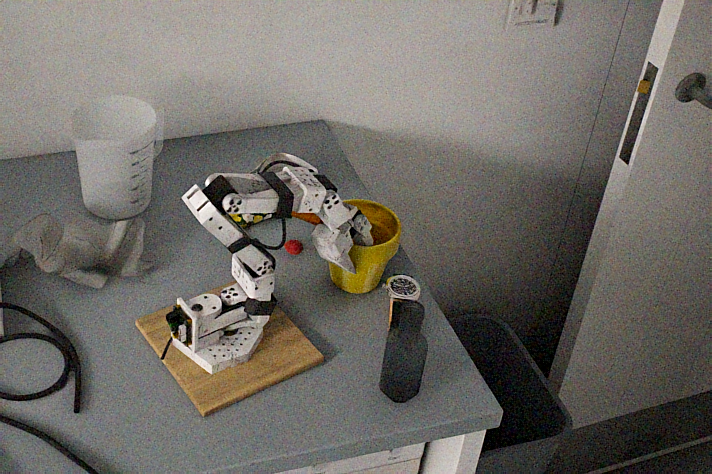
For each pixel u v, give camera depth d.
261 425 1.165
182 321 1.190
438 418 1.181
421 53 1.678
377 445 1.165
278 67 1.619
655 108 1.587
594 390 1.994
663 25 1.526
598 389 1.997
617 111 1.872
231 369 1.220
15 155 1.583
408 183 1.837
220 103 1.629
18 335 1.261
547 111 1.826
